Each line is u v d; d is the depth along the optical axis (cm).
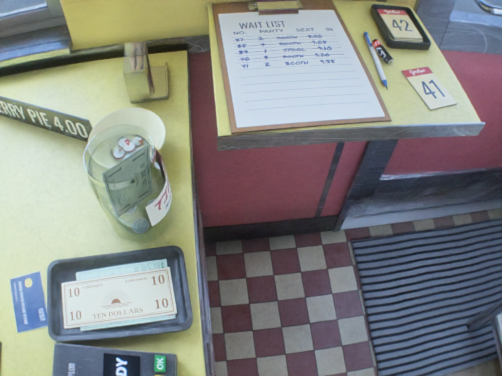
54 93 74.4
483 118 120.8
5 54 74.0
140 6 72.6
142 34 78.3
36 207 60.6
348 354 135.5
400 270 152.3
